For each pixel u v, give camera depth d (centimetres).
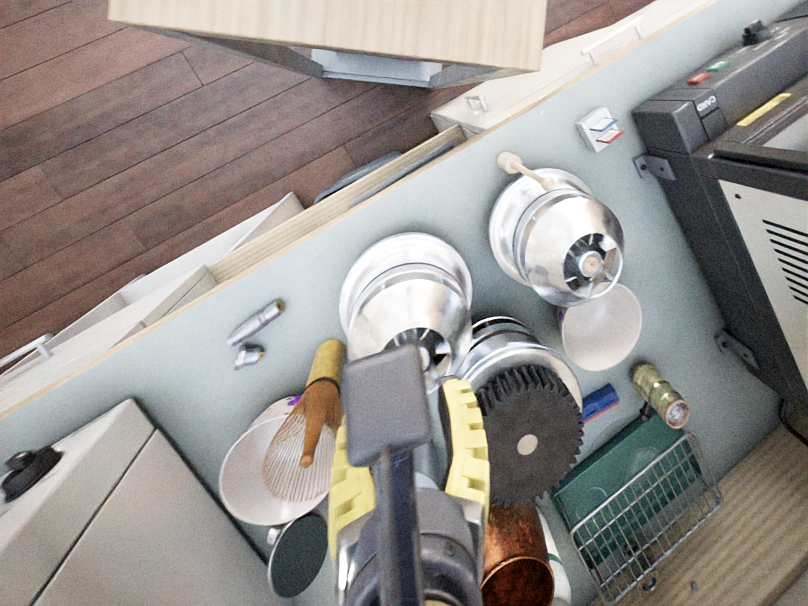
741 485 46.2
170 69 107.6
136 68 105.7
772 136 35.1
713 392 46.8
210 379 32.7
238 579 31.0
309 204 118.5
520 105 54.8
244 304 33.1
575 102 40.4
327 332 35.0
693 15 43.8
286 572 28.4
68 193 102.9
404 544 9.7
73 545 23.2
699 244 41.6
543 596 31.8
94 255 104.9
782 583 38.5
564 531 42.2
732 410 47.7
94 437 27.1
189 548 28.8
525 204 33.4
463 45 36.5
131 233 106.9
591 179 41.3
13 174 99.7
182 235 110.1
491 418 27.1
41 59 100.2
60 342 79.5
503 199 35.4
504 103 63.3
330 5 33.3
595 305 41.0
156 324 32.9
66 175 102.6
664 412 37.5
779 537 41.0
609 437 43.2
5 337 100.7
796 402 40.3
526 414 27.8
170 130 108.2
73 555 22.8
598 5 141.0
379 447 9.0
